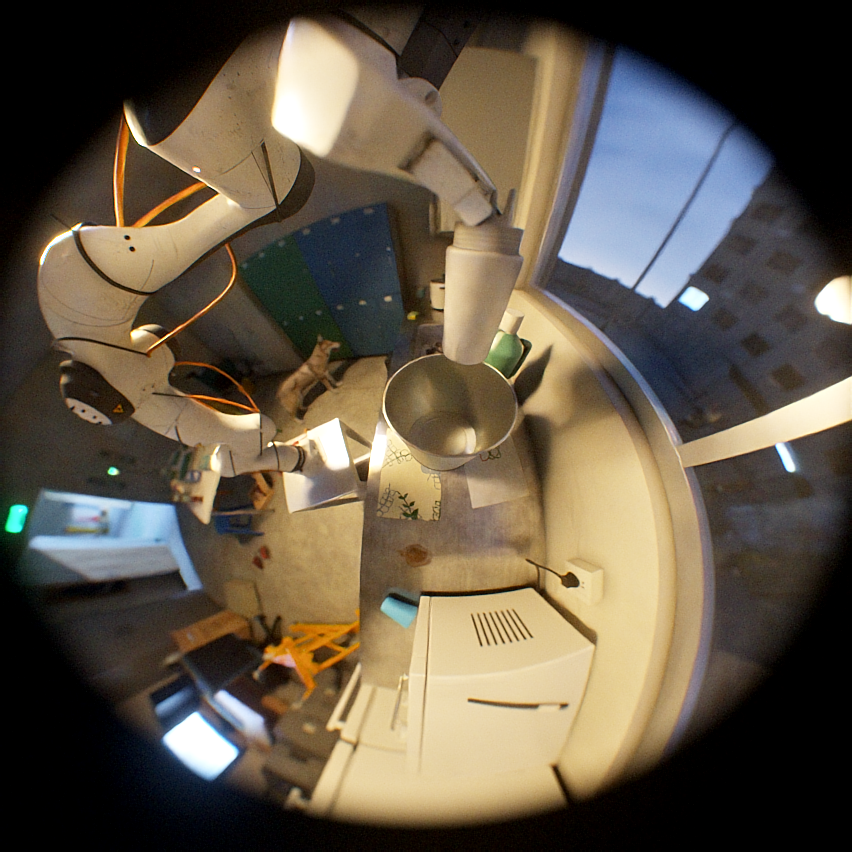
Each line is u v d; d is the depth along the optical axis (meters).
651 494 0.106
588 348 0.291
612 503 0.172
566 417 0.343
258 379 2.353
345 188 0.466
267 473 1.360
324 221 0.576
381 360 2.145
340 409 1.748
